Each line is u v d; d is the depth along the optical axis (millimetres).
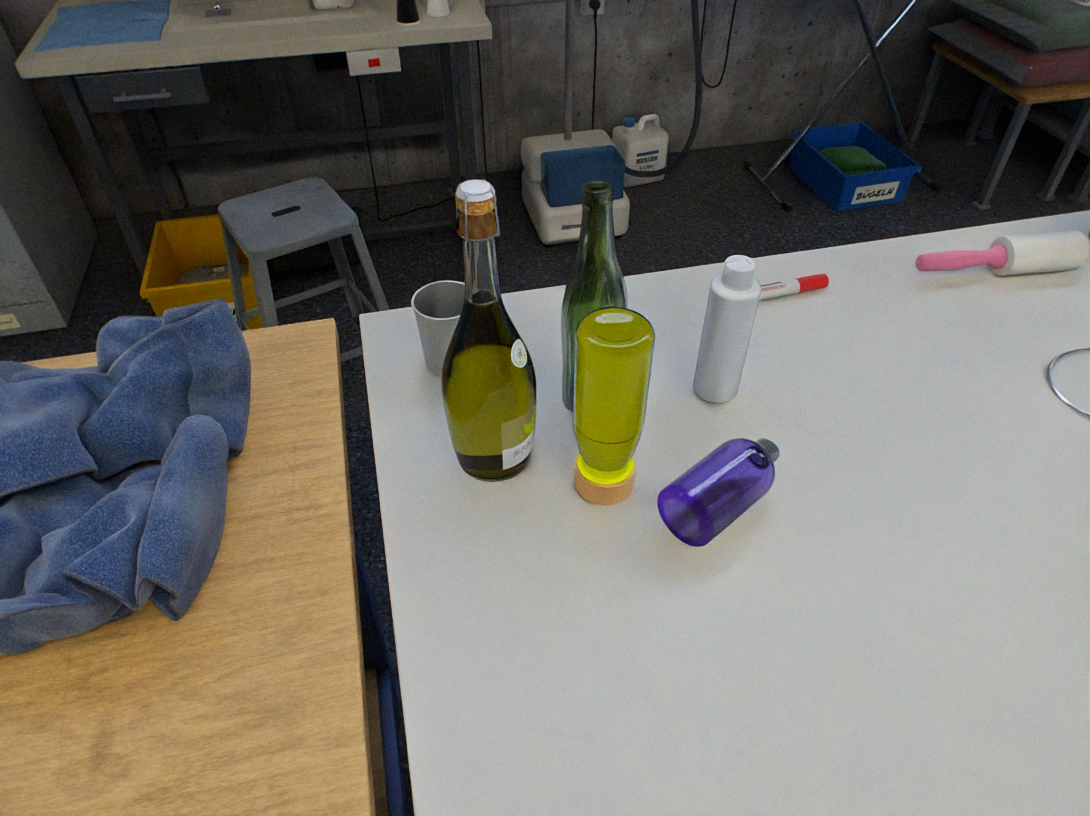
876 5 2983
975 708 606
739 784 565
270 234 1785
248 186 2878
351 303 2341
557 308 982
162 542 612
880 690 616
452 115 2750
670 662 634
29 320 2304
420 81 2769
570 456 799
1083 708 606
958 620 661
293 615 665
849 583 688
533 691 616
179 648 643
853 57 3108
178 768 573
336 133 2698
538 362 906
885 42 3097
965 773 570
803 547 716
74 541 636
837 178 2812
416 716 602
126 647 644
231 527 733
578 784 565
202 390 783
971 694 614
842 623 659
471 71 2788
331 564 703
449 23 2117
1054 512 745
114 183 2204
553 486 770
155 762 577
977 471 783
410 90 2782
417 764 575
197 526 646
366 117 2810
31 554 670
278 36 2044
